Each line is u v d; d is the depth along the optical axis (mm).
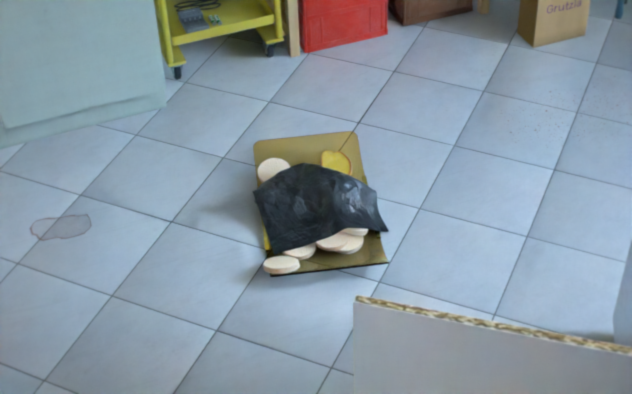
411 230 2657
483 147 2917
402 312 1334
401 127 3002
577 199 2728
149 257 2610
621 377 1289
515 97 3103
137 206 2767
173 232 2681
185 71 3274
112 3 2775
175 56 3165
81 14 2760
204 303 2479
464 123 3008
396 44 3357
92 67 2877
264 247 2625
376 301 1350
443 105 3082
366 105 3094
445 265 2553
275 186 2701
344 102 3109
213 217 2722
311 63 3284
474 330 1314
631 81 3156
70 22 2762
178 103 3136
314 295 2488
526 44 3336
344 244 2574
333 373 2297
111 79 2925
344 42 3348
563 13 3266
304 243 2583
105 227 2705
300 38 3328
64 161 2932
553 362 1309
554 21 3277
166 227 2698
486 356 1340
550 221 2664
